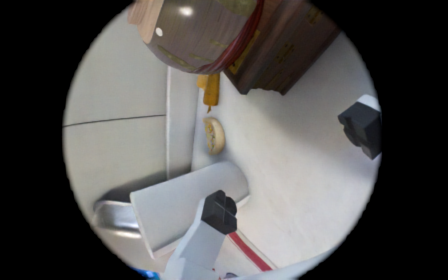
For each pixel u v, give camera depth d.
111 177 0.315
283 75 0.155
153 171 0.390
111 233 0.257
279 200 0.226
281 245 0.234
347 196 0.149
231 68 0.127
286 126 0.200
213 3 0.074
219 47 0.099
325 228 0.172
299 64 0.151
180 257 0.055
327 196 0.168
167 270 0.051
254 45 0.108
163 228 0.167
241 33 0.095
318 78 0.157
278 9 0.087
